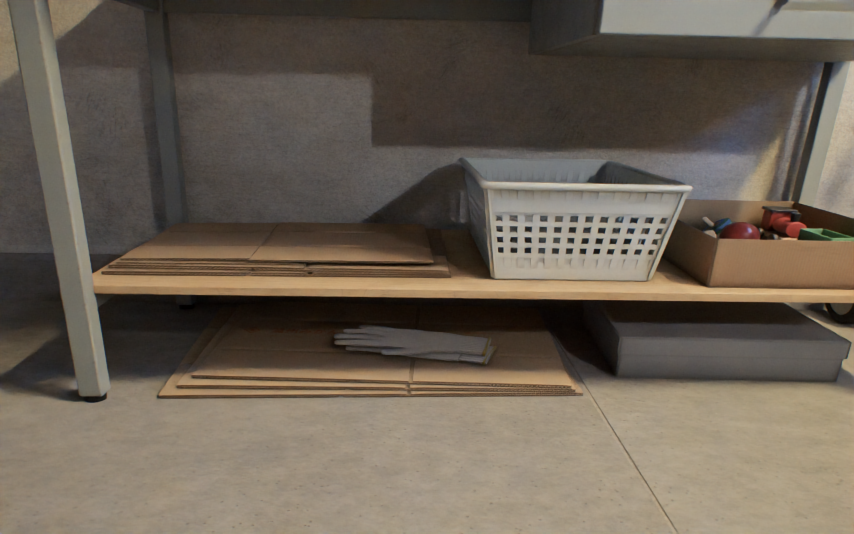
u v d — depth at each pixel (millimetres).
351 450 828
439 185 1311
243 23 1192
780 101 1267
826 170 1320
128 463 789
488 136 1278
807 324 1109
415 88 1241
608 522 699
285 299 1388
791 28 762
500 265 958
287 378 987
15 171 1279
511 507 720
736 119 1278
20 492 728
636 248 948
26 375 1021
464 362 1055
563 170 1242
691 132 1285
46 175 815
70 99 1233
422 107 1254
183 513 698
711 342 1032
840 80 1204
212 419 898
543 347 1125
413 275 964
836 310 1353
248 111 1249
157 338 1183
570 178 1245
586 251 949
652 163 1305
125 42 1199
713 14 754
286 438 853
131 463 789
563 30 915
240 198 1310
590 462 813
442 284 936
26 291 1367
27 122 1246
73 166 835
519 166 1237
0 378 1009
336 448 832
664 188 893
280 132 1265
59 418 892
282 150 1277
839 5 754
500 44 1216
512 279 970
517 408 949
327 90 1238
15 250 1338
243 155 1279
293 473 775
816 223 1213
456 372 1017
